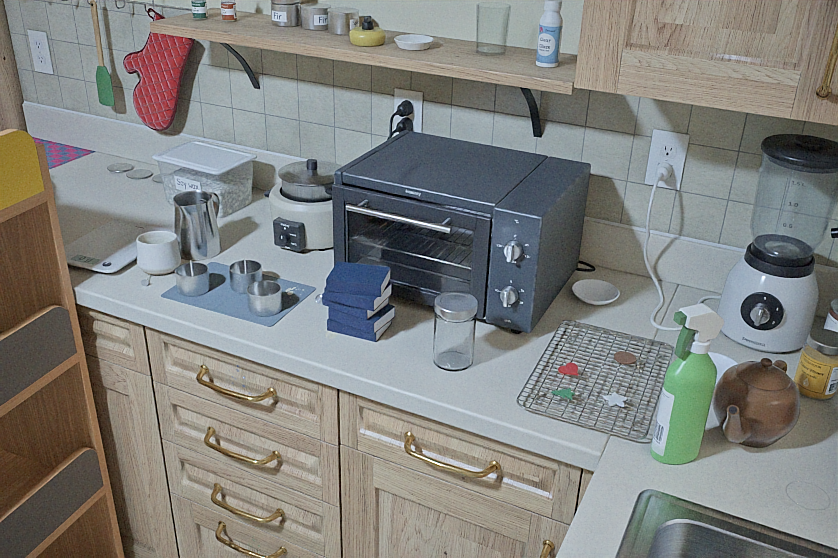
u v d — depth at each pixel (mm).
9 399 1541
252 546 1787
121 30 2125
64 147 2362
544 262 1472
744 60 1200
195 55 2051
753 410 1211
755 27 1175
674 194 1656
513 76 1481
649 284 1719
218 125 2112
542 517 1377
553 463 1319
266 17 1882
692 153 1606
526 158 1647
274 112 2015
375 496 1545
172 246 1680
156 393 1713
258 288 1594
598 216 1749
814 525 1116
